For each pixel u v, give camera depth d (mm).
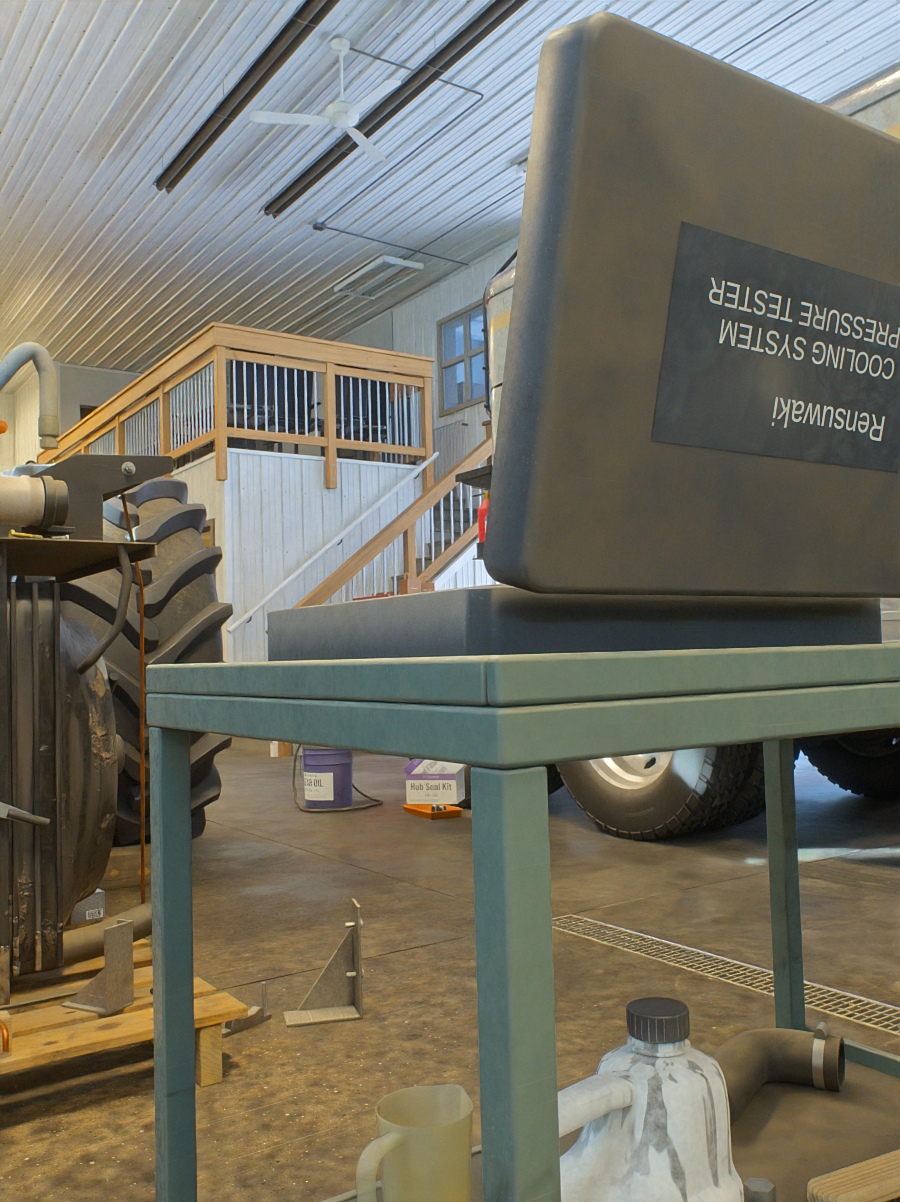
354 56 8325
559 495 559
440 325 13288
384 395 11773
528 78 8709
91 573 2757
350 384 11034
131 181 10367
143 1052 2254
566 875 3919
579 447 560
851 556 712
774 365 633
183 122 9265
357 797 6284
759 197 600
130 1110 1963
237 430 10230
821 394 662
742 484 638
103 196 10681
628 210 549
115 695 3793
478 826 532
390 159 10064
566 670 539
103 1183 1689
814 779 6511
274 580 10465
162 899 934
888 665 699
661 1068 701
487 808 525
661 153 554
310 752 5900
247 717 771
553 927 3184
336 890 3777
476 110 9177
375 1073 2104
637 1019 717
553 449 551
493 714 518
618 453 577
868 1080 1289
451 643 611
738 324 609
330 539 10847
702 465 615
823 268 641
